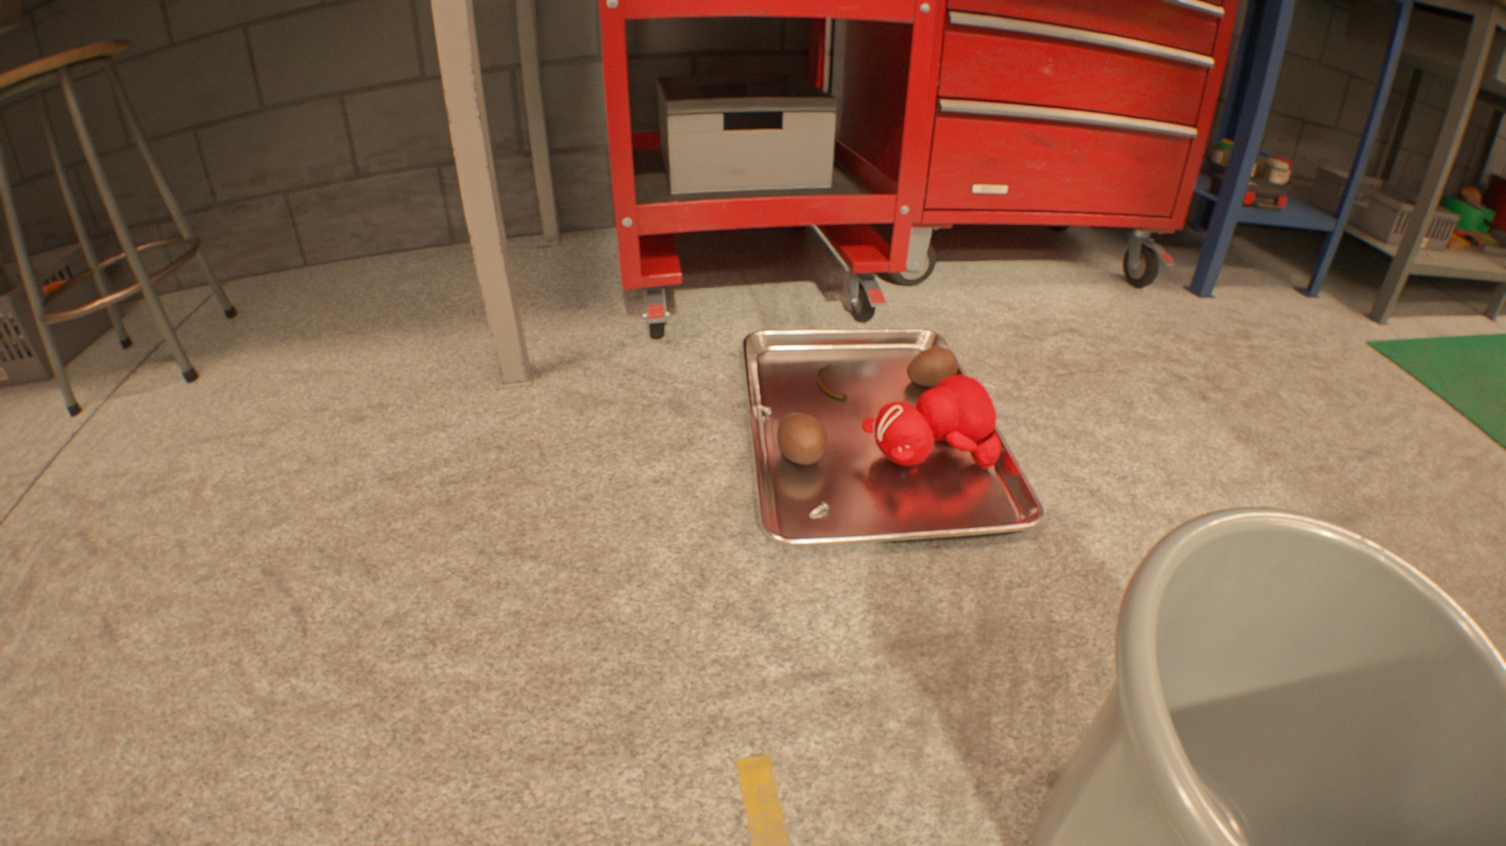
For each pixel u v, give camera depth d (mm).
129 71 969
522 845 421
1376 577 309
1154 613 286
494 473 772
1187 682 418
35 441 791
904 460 734
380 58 1137
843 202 923
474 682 537
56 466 741
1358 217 1316
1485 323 1360
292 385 934
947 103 962
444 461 788
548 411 880
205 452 787
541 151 1305
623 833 436
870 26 1076
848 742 504
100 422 842
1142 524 707
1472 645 247
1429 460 801
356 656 546
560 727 508
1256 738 398
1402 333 1219
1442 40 966
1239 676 397
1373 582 311
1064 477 778
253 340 1067
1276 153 1654
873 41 1075
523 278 1252
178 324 1144
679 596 629
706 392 921
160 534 649
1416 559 629
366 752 468
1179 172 1114
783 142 1021
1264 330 1160
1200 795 207
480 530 692
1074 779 353
